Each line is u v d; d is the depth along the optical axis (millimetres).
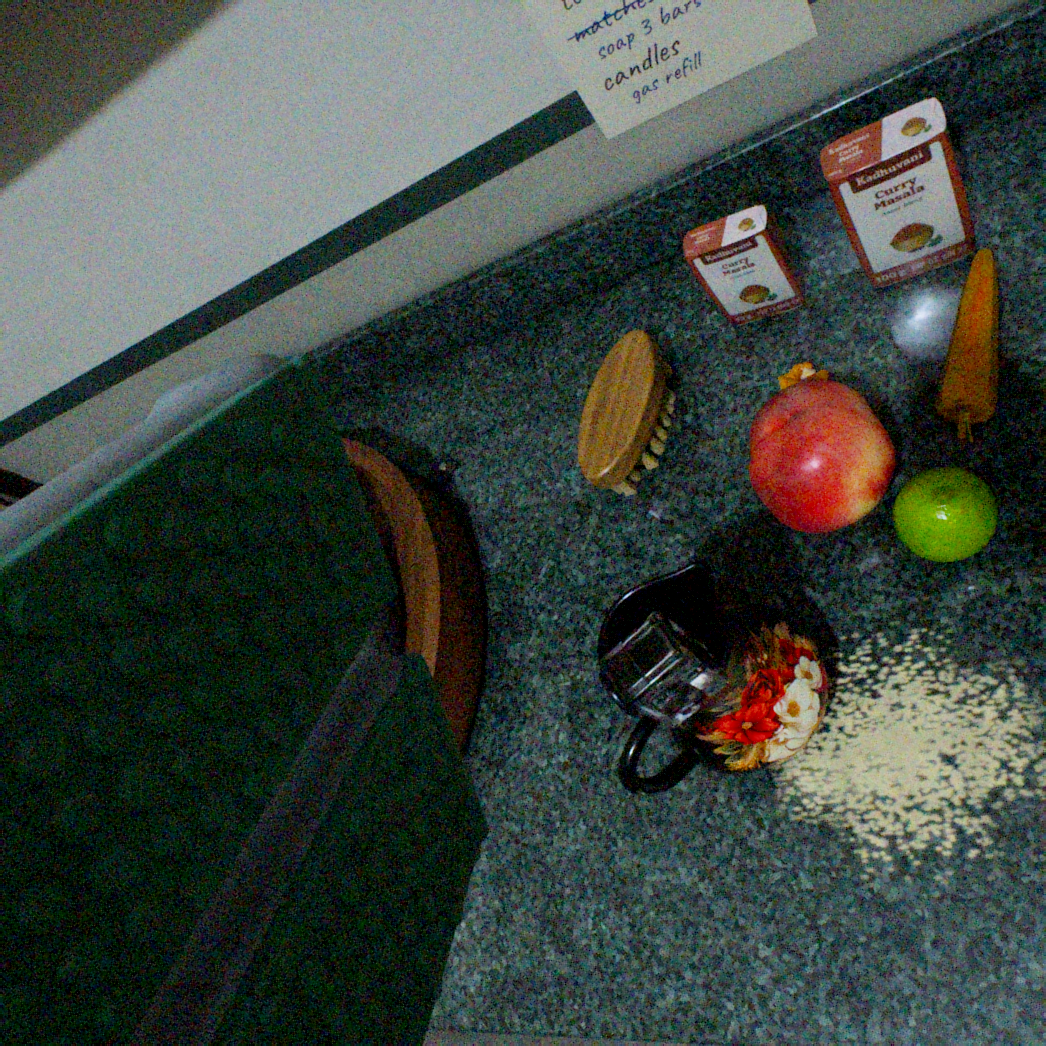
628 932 532
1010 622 475
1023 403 512
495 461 738
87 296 759
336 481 79
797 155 615
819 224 638
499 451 740
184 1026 57
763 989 479
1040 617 468
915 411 547
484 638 677
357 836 73
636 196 655
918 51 559
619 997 521
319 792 75
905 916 454
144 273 734
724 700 434
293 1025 62
